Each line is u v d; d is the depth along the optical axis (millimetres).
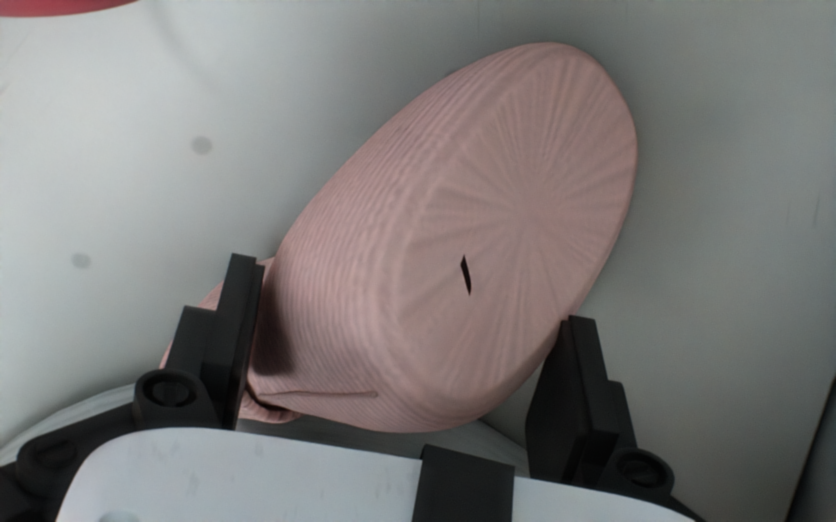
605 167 262
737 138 297
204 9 276
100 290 317
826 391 341
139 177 299
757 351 333
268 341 244
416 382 219
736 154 300
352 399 228
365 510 166
